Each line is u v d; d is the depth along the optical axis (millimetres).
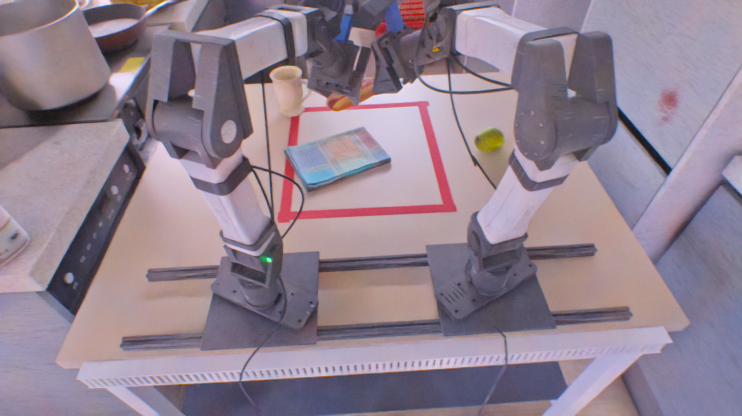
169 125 447
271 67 2278
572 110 430
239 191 547
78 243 856
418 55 703
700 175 933
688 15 864
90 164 896
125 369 688
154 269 802
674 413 1102
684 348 1057
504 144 1078
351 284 792
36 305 763
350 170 994
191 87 470
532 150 453
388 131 1130
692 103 871
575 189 956
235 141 476
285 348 705
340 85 770
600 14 1172
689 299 1033
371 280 797
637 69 1035
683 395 1067
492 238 626
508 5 1781
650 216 1032
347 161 1025
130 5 1366
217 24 1874
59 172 880
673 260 1081
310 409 1136
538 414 1326
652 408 1249
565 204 923
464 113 1182
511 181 549
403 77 741
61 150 935
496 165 1021
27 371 971
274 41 532
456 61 590
